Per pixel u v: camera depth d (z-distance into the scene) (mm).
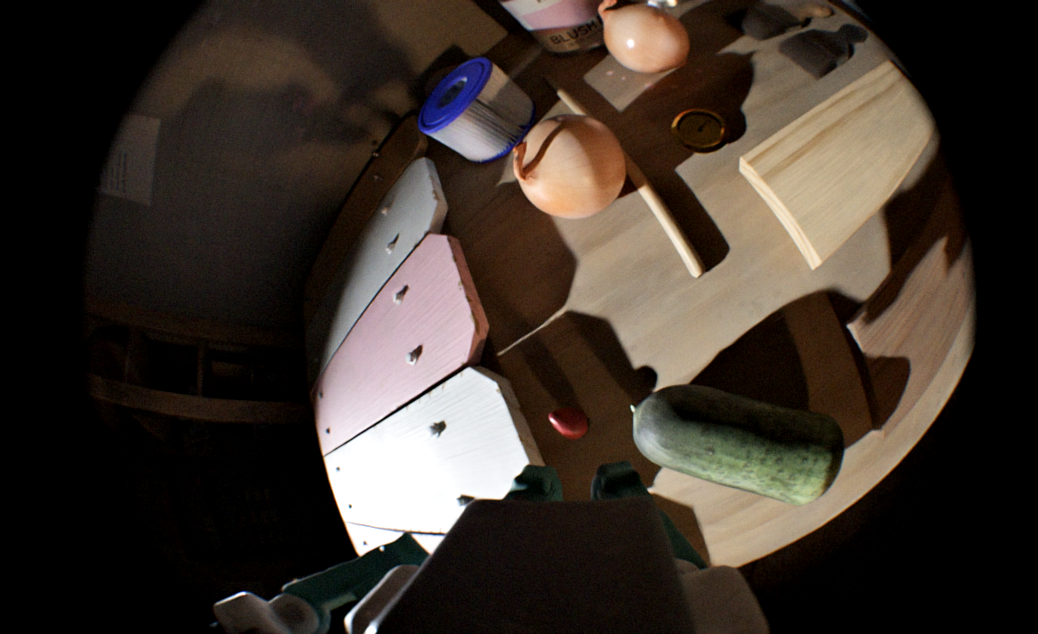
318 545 1224
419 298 279
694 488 150
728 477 106
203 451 698
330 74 282
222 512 766
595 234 221
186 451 585
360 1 190
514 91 246
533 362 238
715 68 162
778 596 347
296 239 535
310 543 1216
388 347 304
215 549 448
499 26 326
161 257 267
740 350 151
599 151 160
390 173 377
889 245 76
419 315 276
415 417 264
